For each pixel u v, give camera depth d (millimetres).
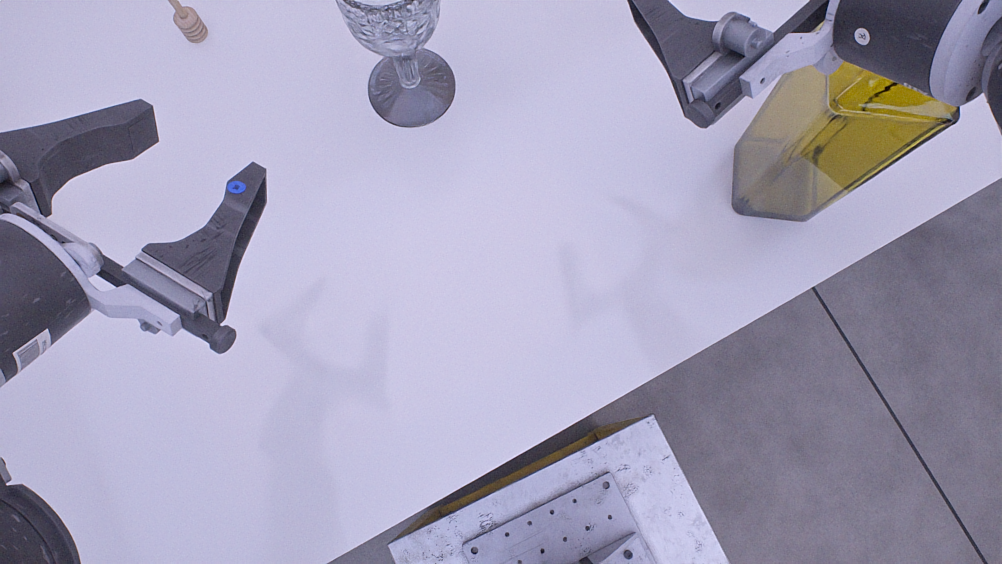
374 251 566
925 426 1330
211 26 610
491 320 553
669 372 1356
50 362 549
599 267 562
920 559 1279
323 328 553
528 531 836
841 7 280
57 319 297
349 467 530
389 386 543
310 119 591
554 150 583
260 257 566
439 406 539
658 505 851
